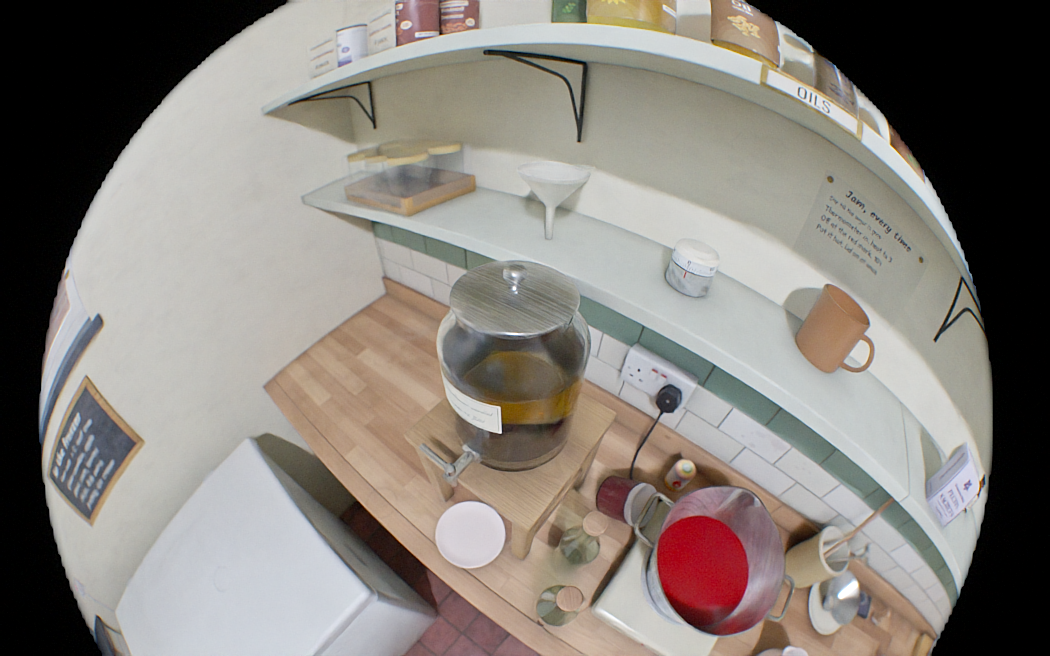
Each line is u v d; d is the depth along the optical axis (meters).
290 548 0.665
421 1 0.197
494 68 0.392
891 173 0.087
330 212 0.792
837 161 0.210
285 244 0.736
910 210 0.153
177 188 0.377
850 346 0.291
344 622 0.596
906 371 0.293
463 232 0.482
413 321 1.052
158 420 0.613
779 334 0.373
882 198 0.187
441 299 0.983
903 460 0.260
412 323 1.046
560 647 0.557
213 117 0.326
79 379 0.316
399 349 0.980
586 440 0.523
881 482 0.264
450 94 0.473
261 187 0.576
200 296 0.596
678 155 0.366
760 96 0.157
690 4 0.142
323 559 0.659
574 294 0.340
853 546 0.538
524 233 0.480
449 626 1.321
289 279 0.810
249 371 0.842
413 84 0.484
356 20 0.346
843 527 0.540
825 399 0.312
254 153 0.496
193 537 0.640
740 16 0.070
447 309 0.978
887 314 0.282
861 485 0.458
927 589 0.338
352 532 1.394
